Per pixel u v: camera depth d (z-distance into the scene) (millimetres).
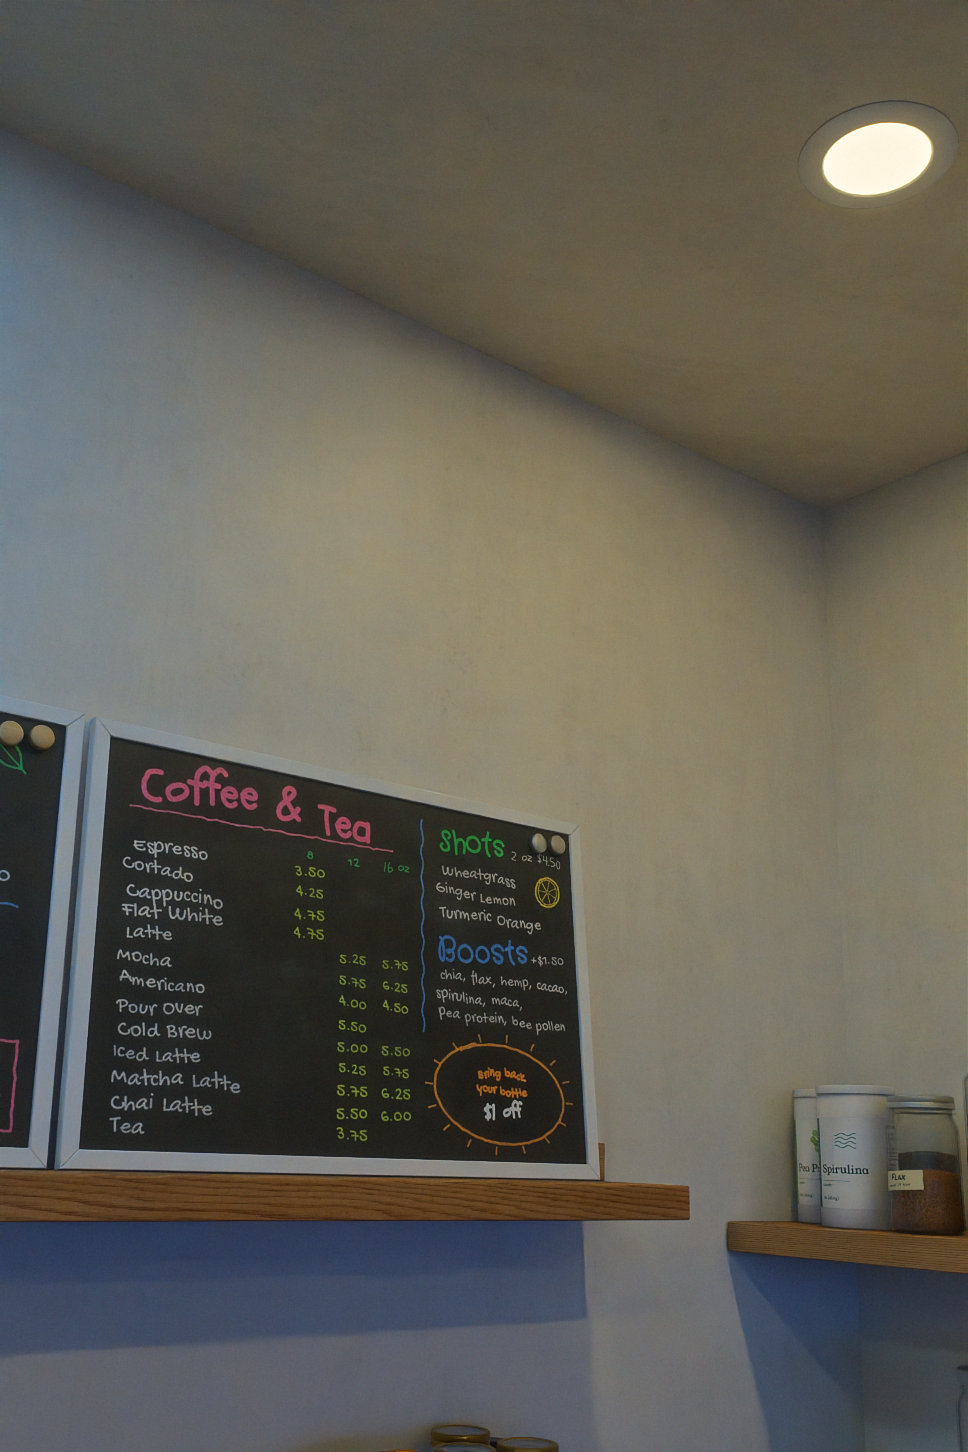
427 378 1971
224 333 1766
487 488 1998
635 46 1480
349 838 1693
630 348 2031
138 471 1643
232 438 1738
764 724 2277
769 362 2055
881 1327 2074
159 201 1747
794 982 2183
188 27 1474
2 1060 1350
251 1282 1510
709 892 2105
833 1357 2053
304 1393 1520
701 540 2279
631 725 2078
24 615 1514
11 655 1495
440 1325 1646
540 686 1978
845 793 2337
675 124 1589
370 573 1829
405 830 1752
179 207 1758
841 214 1730
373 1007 1638
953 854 2147
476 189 1707
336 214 1761
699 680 2198
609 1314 1808
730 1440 1891
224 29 1475
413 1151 1610
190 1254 1474
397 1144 1600
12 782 1444
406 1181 1428
